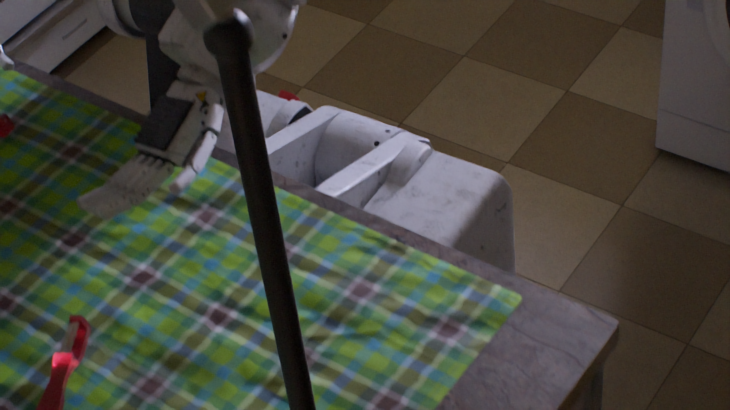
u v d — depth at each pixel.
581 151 2.719
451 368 1.348
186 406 1.347
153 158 1.396
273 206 0.813
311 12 3.137
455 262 1.449
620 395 2.288
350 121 2.275
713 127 2.563
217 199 1.553
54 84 1.736
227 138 1.816
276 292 0.861
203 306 1.439
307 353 1.380
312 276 1.454
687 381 2.294
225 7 0.693
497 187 2.149
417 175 2.164
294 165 2.229
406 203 2.122
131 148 1.631
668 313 2.403
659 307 2.415
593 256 2.517
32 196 1.588
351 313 1.412
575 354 1.346
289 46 3.055
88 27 3.019
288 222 1.516
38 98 1.718
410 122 2.832
